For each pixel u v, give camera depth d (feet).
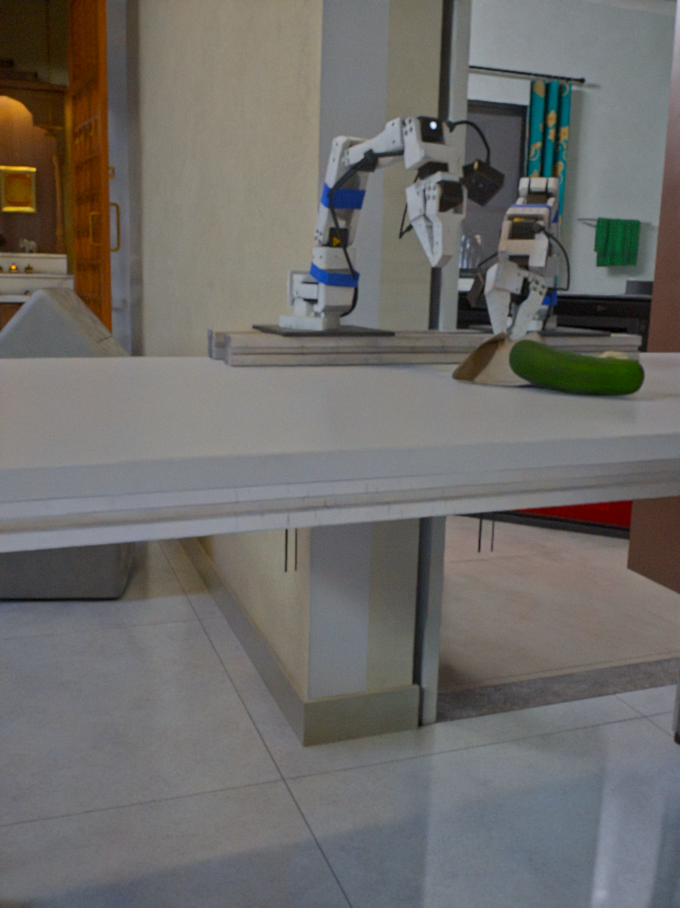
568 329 4.638
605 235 21.007
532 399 3.023
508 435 2.310
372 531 5.570
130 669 6.711
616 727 6.019
